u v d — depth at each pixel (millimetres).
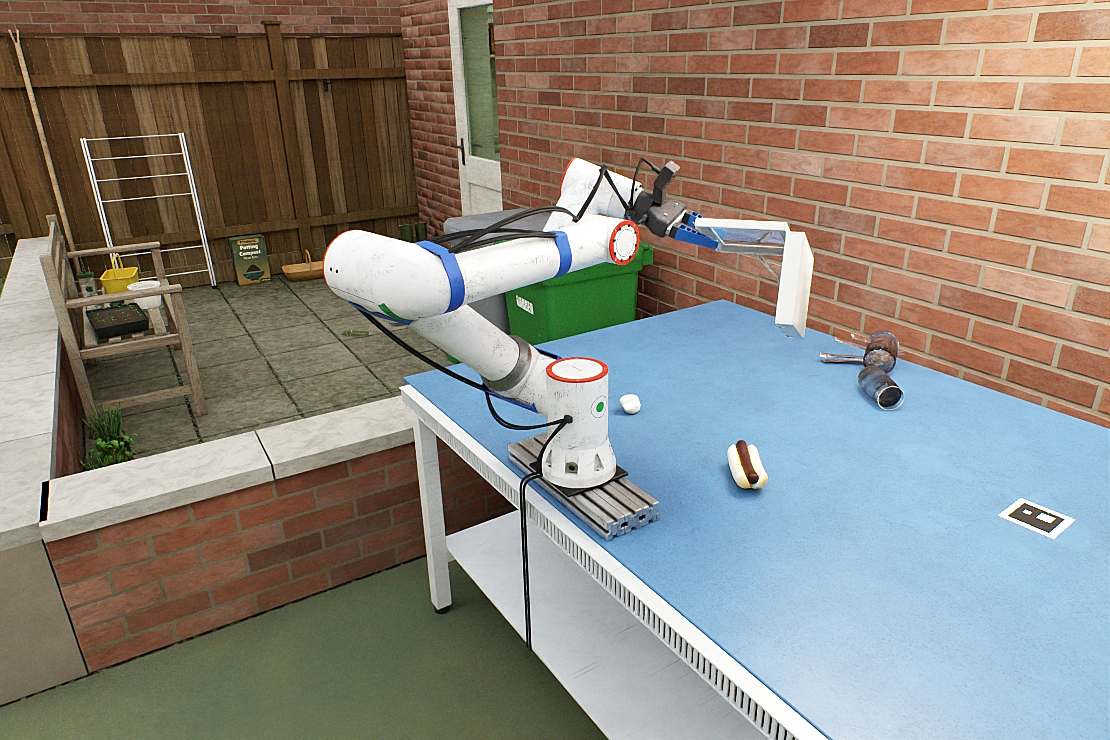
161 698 2009
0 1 5513
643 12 2903
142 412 3663
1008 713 964
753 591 1190
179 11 6094
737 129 2609
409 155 6275
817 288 2457
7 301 3702
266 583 2284
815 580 1213
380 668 2092
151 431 3465
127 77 5061
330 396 3791
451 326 1267
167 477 2095
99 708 1982
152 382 4000
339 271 1149
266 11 6414
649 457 1593
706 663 1071
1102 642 1076
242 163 5633
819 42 2250
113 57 5020
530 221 3375
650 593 1195
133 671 2100
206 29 6230
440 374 2035
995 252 1934
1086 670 1028
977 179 1933
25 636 1970
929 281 2110
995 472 1512
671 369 2038
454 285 1081
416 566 2511
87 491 2034
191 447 2256
